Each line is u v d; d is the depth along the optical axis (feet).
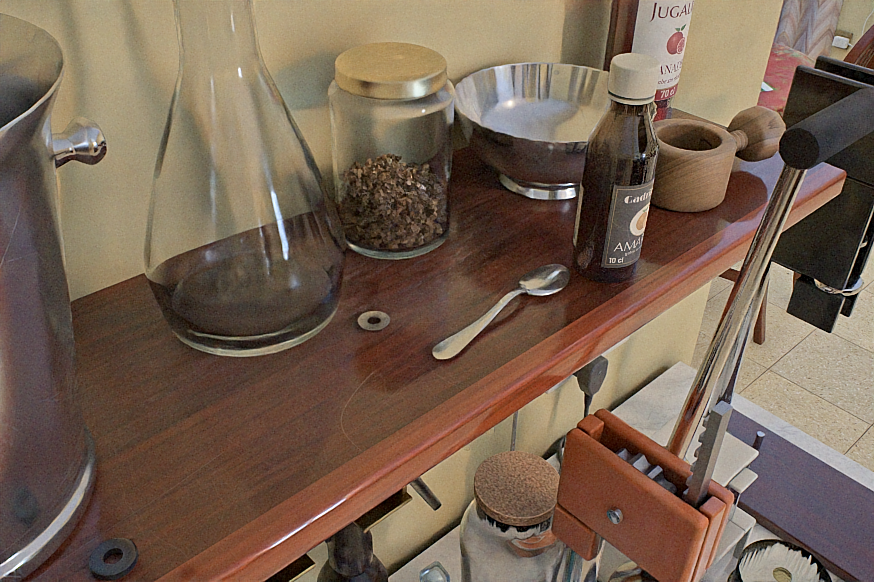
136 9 1.596
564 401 3.646
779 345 8.898
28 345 1.050
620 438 1.947
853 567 3.186
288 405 1.526
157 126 1.734
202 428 1.473
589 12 2.556
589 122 2.345
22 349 1.040
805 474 3.570
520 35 2.386
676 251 1.988
